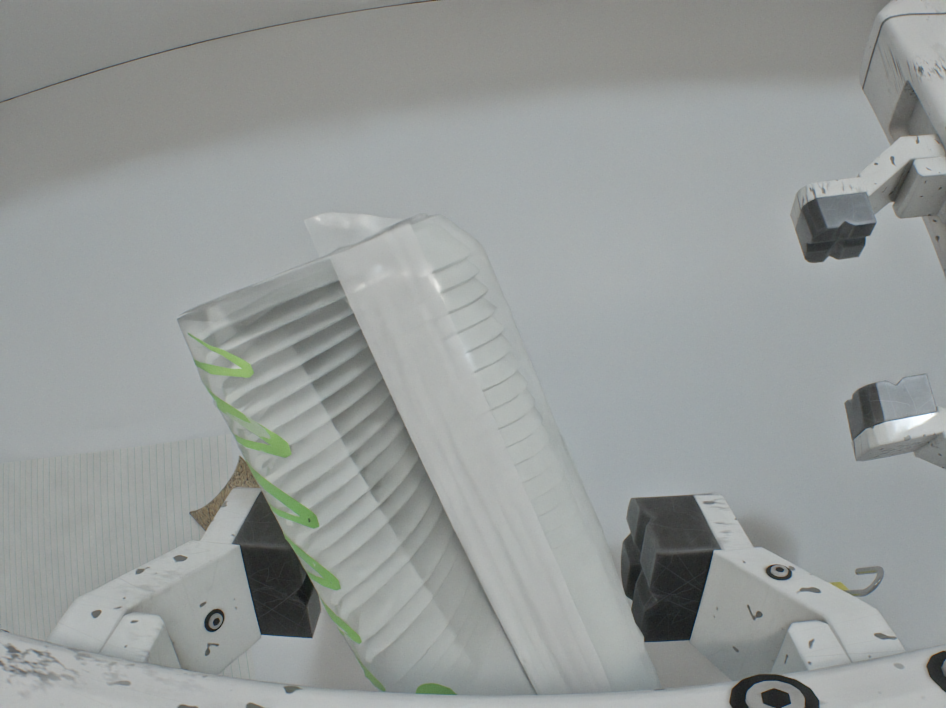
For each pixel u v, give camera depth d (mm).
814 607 67
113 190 648
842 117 696
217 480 537
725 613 80
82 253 619
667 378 574
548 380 573
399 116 679
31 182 656
